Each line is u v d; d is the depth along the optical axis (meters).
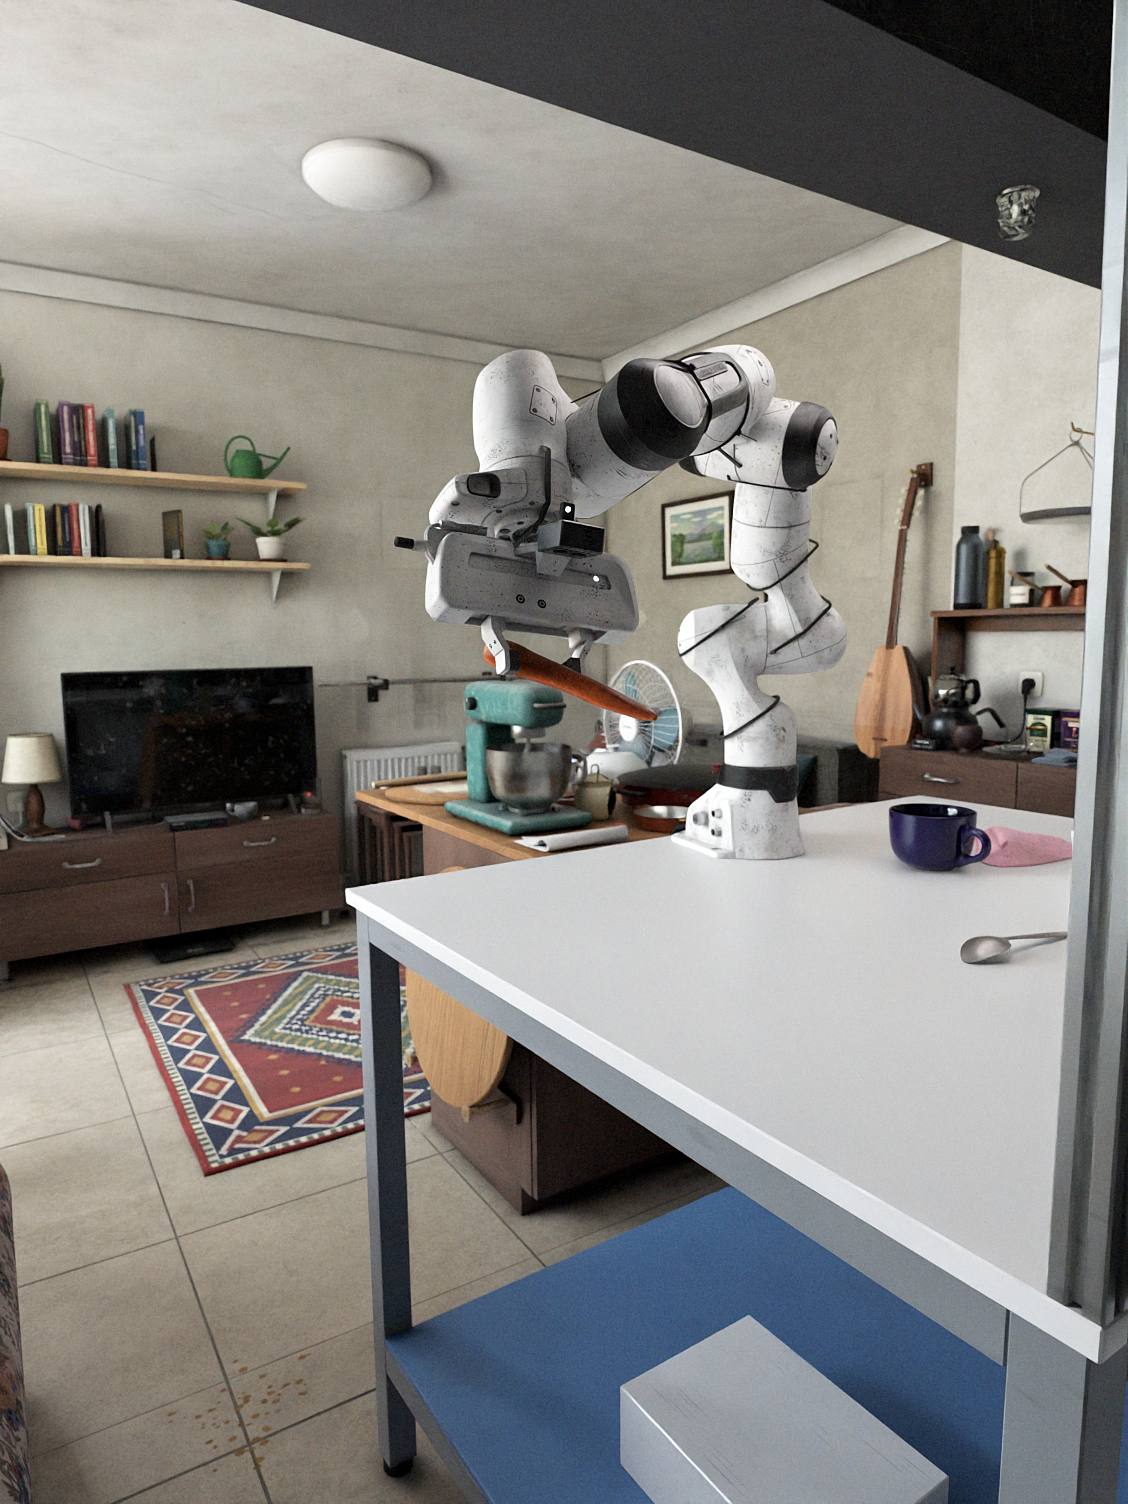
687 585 4.449
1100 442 0.427
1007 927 1.089
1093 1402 0.481
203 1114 2.436
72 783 3.585
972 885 1.272
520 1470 1.119
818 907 1.180
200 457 3.888
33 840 3.482
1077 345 2.825
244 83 2.341
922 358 3.283
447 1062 2.072
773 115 1.544
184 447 3.852
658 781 2.232
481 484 0.815
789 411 1.176
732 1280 1.449
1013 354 2.999
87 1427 1.466
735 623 1.413
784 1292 1.421
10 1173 2.181
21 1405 1.061
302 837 3.872
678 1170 2.167
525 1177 1.971
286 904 3.864
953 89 1.472
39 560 3.427
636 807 2.174
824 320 3.637
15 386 3.520
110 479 3.629
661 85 1.456
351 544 4.259
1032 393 2.956
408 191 2.800
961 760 2.810
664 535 4.530
